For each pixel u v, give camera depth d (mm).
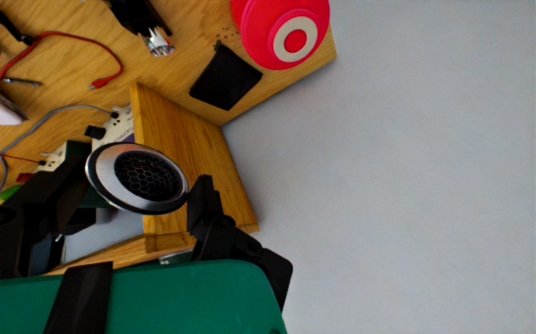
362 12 365
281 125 388
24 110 288
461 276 217
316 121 353
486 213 220
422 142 266
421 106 278
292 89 398
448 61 276
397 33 322
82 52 235
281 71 343
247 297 62
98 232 630
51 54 229
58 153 351
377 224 267
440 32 291
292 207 333
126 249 176
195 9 224
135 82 289
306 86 383
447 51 280
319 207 311
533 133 218
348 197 294
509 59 245
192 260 91
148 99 288
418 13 314
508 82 239
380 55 327
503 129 231
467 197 231
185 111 360
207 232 89
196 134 343
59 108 294
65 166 78
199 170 289
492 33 260
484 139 237
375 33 341
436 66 282
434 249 233
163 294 52
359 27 360
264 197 365
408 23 318
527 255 198
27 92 264
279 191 353
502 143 228
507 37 251
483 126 240
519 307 192
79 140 376
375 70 324
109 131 323
